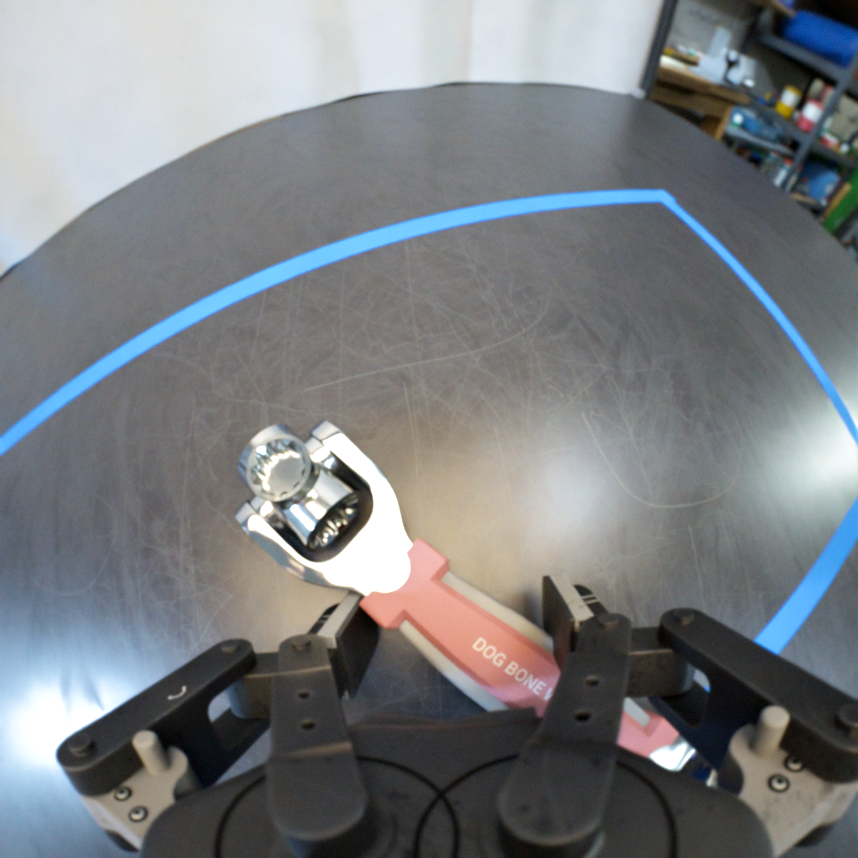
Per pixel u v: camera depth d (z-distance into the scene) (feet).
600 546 0.467
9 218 0.793
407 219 0.738
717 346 0.597
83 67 0.541
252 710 0.246
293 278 0.675
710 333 0.610
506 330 0.605
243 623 0.439
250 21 0.736
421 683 0.410
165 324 0.655
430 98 1.164
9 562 0.455
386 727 0.177
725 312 0.636
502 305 0.627
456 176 0.822
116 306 0.704
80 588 0.446
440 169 0.841
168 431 0.555
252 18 0.727
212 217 0.815
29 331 0.729
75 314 0.720
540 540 0.475
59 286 0.801
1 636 0.391
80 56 0.499
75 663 0.393
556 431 0.533
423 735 0.167
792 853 0.198
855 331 0.650
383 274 0.665
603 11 0.941
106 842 0.258
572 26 1.040
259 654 0.284
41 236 0.977
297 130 1.058
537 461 0.516
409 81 1.219
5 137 0.541
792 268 0.742
